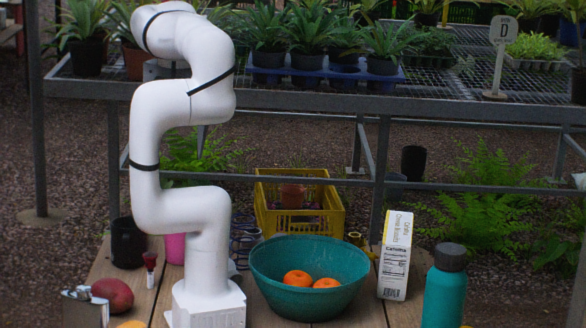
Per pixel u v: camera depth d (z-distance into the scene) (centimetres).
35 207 391.5
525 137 548.1
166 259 190.1
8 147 463.0
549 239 377.9
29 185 416.4
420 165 441.5
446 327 154.0
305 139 512.3
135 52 297.2
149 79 170.5
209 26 148.2
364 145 421.6
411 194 442.3
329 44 324.9
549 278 363.6
